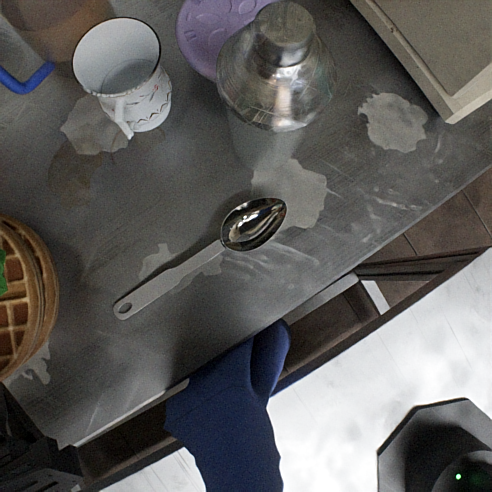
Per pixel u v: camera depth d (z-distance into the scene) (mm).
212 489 155
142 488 471
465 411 481
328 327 1241
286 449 481
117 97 311
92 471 1180
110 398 385
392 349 495
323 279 401
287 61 217
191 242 401
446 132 418
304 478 478
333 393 488
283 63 220
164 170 406
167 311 394
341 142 413
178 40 350
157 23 420
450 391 492
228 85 250
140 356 390
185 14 350
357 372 491
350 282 1113
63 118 408
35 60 413
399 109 419
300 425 484
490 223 1284
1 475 211
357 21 427
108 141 407
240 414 232
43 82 411
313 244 403
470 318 501
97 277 395
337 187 409
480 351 497
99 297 393
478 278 506
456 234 1275
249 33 230
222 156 409
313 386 489
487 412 490
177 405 343
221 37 350
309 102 248
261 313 396
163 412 1205
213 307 396
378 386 491
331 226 406
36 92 410
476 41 291
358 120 416
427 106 420
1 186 400
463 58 318
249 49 228
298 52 210
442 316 500
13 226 359
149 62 379
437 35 328
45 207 400
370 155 413
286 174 409
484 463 405
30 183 401
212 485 159
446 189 412
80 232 398
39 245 362
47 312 354
